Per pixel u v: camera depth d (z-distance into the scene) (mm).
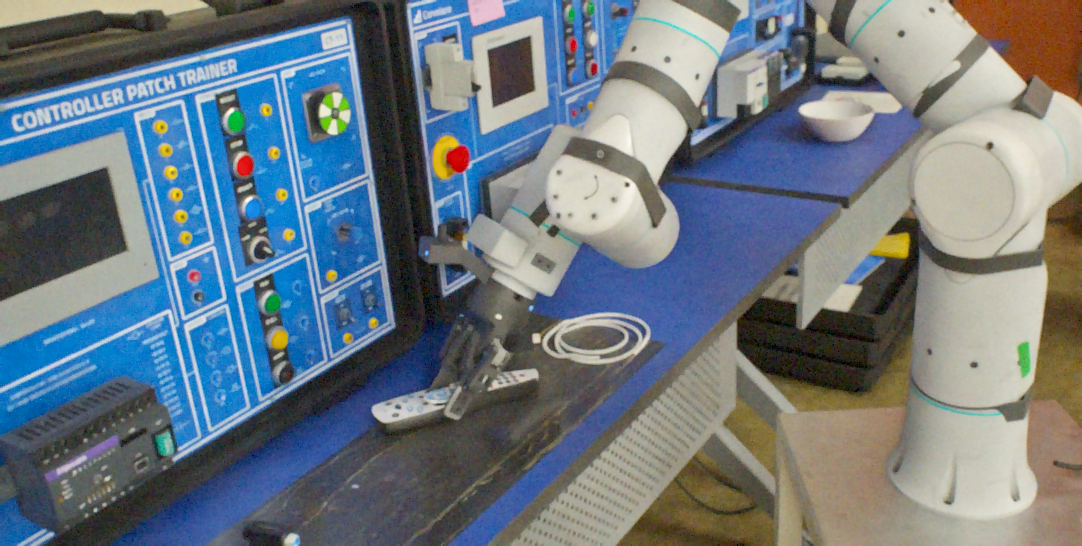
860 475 1158
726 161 2090
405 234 1328
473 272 1179
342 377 1280
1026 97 981
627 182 1018
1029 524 1059
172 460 1012
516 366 1325
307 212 1194
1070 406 2508
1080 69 3773
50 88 909
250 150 1108
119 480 947
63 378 962
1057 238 3489
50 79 908
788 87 2488
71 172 930
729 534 2139
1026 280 983
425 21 1317
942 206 974
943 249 990
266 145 1126
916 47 1034
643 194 1039
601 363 1317
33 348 932
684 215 1810
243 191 1107
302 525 1039
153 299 1033
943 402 1056
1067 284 3149
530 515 1051
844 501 1116
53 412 947
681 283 1536
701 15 1039
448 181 1410
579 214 1022
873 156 2053
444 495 1071
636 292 1517
